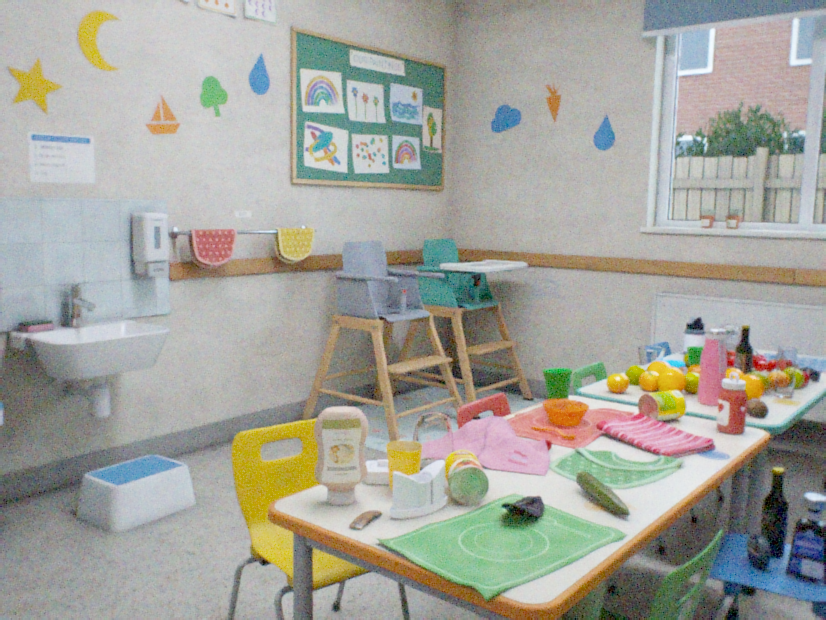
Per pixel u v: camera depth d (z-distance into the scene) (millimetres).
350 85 3867
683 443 1845
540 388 4376
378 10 3993
